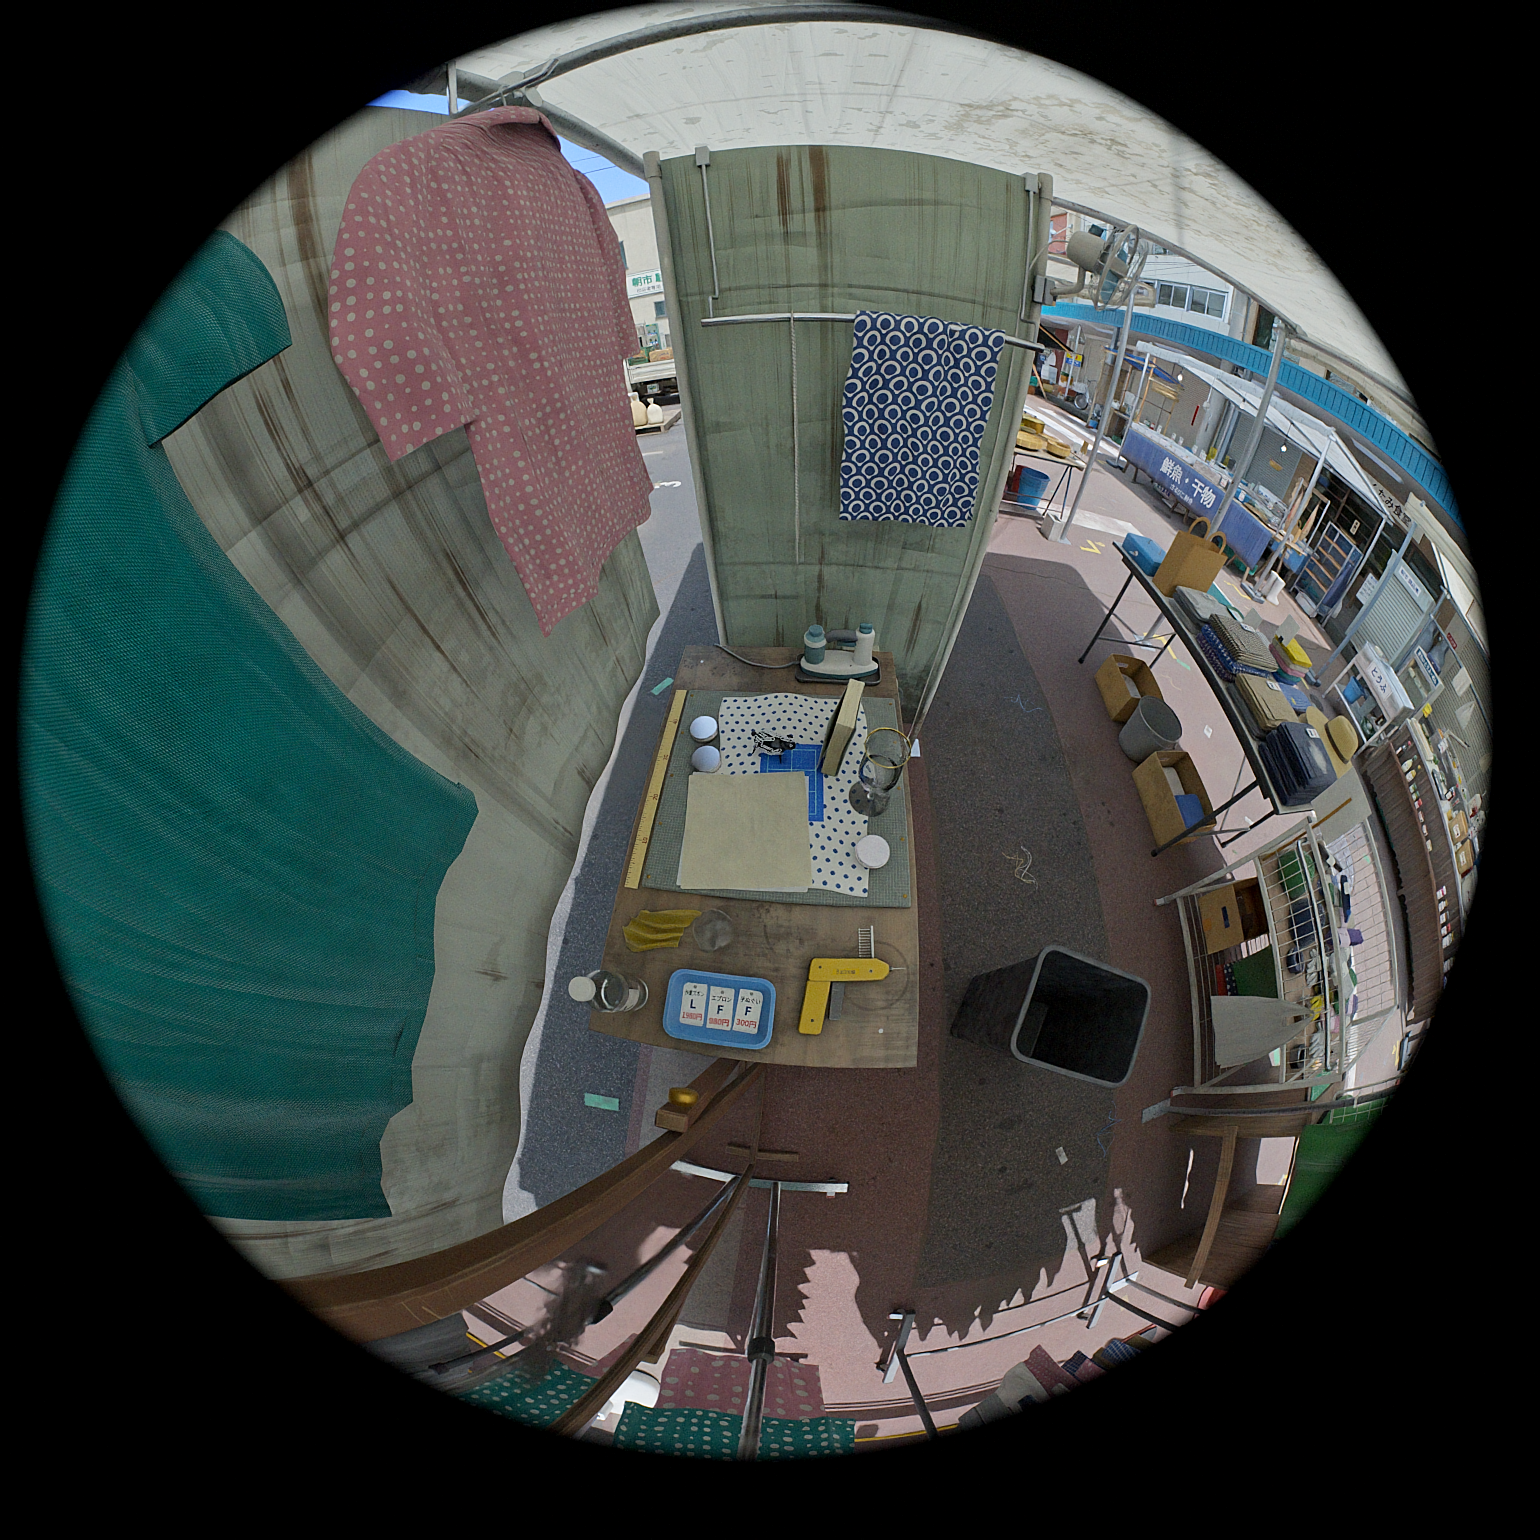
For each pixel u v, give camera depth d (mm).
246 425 120
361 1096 141
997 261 389
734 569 1105
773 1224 541
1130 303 1129
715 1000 614
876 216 371
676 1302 202
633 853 784
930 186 292
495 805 539
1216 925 892
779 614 1219
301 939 137
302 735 163
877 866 712
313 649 250
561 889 727
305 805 166
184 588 73
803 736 911
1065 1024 910
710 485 905
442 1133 308
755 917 702
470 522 434
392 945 212
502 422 291
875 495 784
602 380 438
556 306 298
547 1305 76
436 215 104
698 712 971
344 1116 121
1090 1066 687
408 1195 201
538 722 662
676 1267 247
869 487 775
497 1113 429
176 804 75
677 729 961
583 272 311
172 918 58
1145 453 3704
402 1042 201
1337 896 475
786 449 813
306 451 194
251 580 173
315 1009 137
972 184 263
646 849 789
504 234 178
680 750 911
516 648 577
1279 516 2493
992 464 753
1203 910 983
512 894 587
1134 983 692
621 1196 190
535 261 230
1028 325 487
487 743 530
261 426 136
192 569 75
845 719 708
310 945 143
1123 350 1434
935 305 504
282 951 122
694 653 1110
